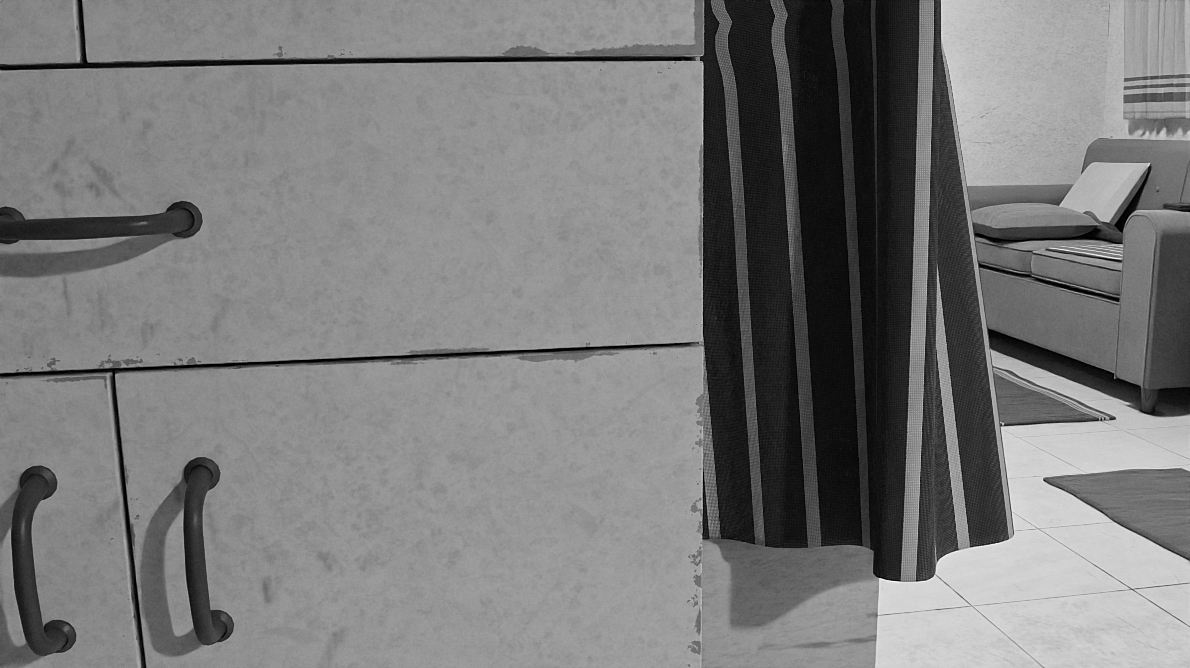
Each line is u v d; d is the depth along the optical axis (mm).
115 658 650
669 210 654
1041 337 3779
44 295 606
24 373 630
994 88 4553
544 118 632
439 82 620
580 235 648
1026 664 1757
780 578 1155
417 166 626
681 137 647
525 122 631
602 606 694
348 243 628
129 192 604
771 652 1169
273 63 621
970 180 4610
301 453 646
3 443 617
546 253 647
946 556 2211
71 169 596
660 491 686
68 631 639
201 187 609
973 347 1026
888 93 918
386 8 608
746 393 1074
